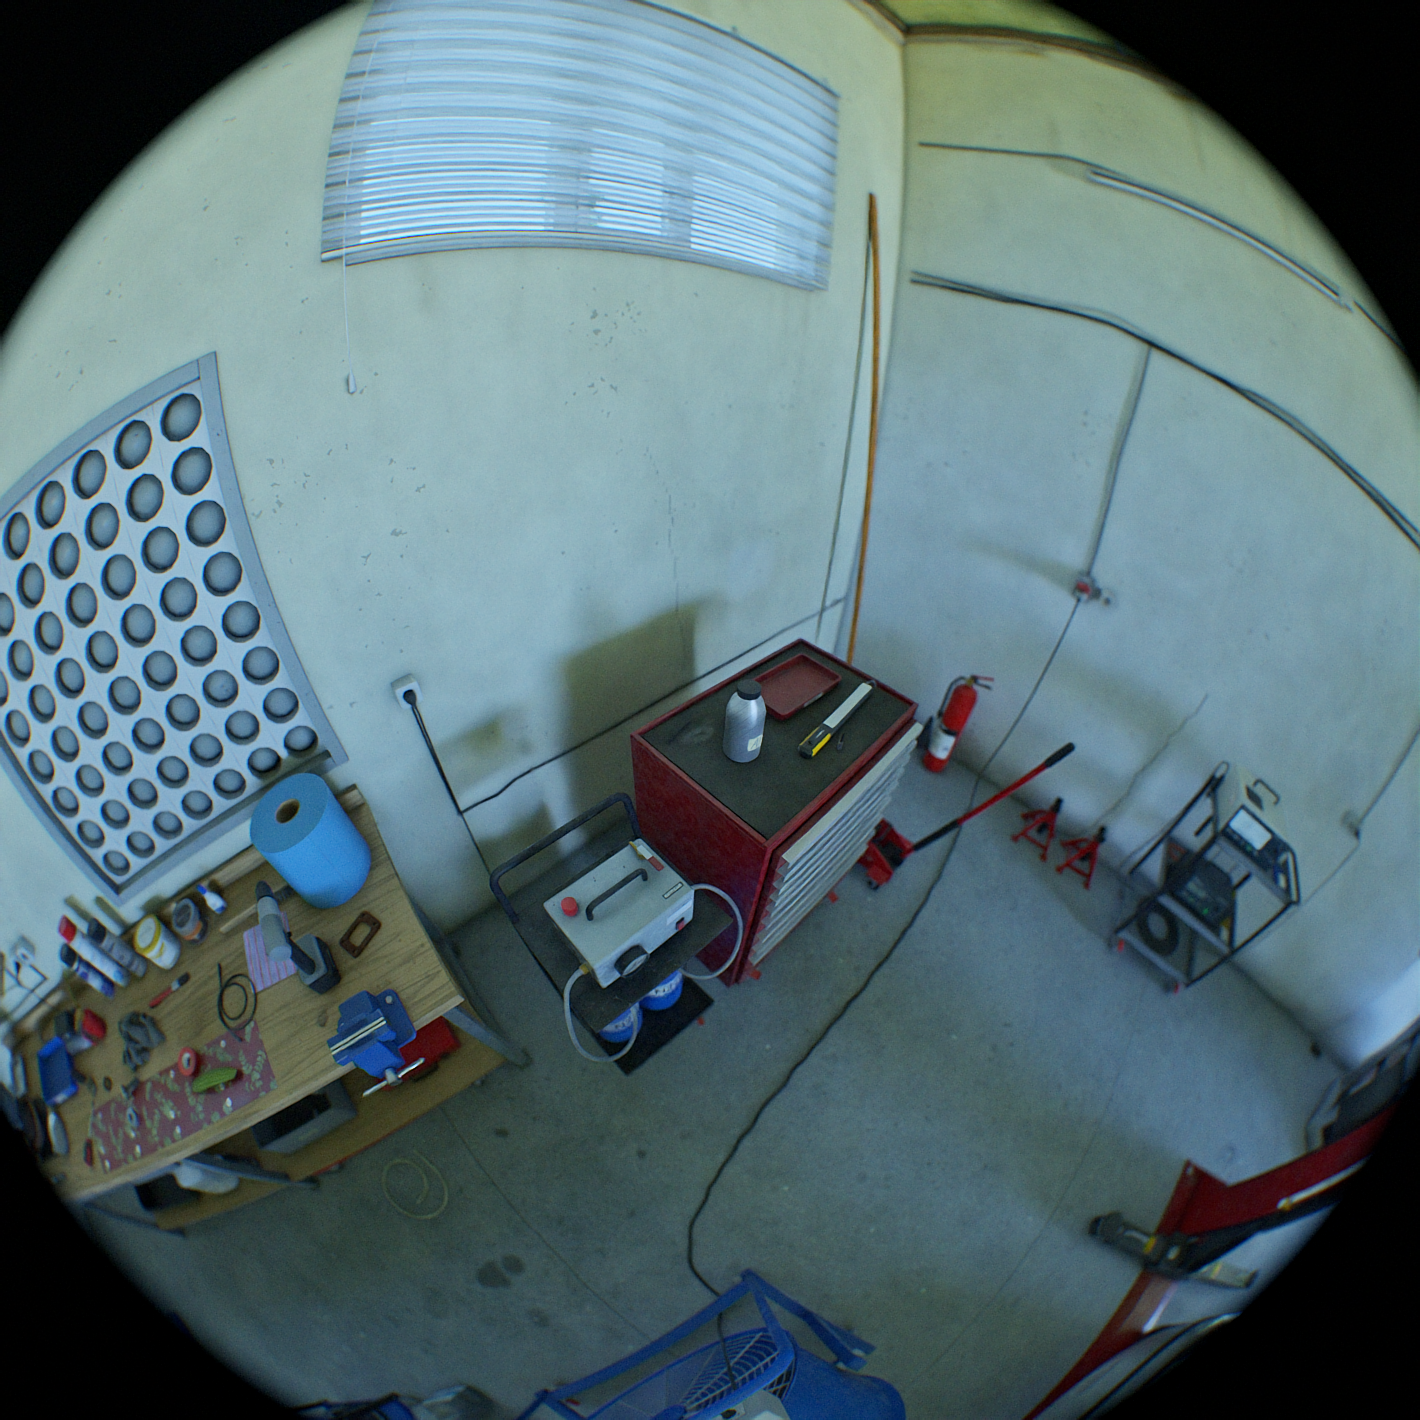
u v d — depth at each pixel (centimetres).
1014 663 211.2
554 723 164.0
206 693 77.6
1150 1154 84.5
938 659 244.8
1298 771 99.8
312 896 88.4
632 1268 86.6
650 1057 136.6
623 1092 136.0
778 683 136.0
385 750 119.9
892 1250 87.6
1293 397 48.2
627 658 173.6
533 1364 48.7
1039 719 211.6
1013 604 198.9
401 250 54.3
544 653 145.9
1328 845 84.9
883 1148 118.7
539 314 86.0
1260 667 109.0
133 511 45.2
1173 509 120.0
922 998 161.9
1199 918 128.2
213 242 22.8
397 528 93.9
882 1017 157.3
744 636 219.2
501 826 169.3
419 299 65.6
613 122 53.6
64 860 42.9
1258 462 78.0
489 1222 92.4
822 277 130.4
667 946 101.1
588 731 178.4
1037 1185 94.1
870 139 91.1
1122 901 185.0
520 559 123.0
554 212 67.8
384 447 81.2
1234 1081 89.2
